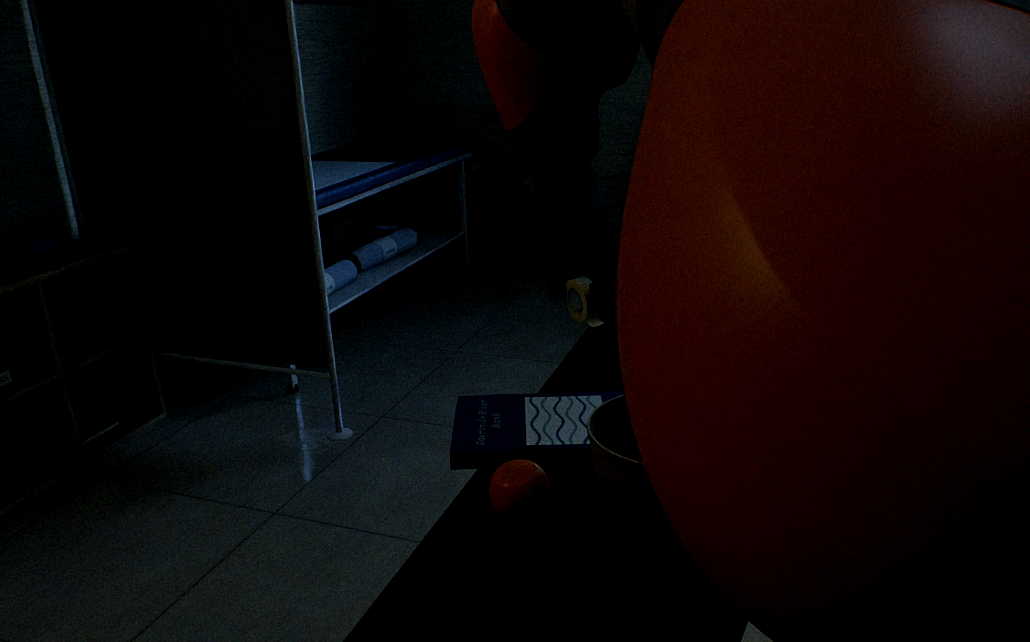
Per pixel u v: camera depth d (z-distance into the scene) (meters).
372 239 3.854
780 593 0.165
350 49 4.133
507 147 4.329
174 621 1.796
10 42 2.418
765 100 0.180
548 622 0.571
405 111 4.462
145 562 2.001
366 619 0.678
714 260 0.169
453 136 4.414
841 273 0.149
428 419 2.678
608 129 4.108
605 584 0.577
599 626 0.564
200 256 2.542
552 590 0.574
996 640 0.143
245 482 2.342
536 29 0.664
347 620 1.779
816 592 0.157
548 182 0.931
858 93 0.166
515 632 0.580
